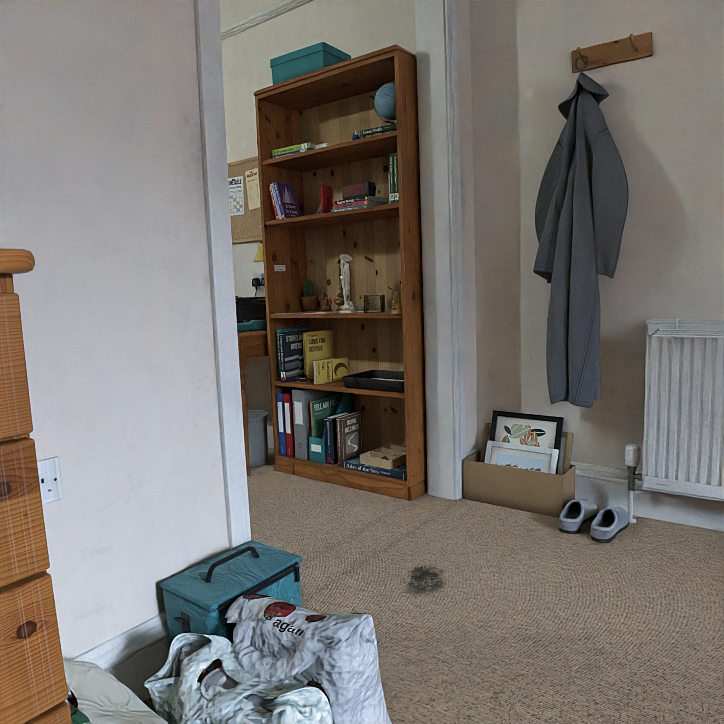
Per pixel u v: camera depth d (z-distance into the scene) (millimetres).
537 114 2266
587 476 2303
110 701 1024
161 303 1307
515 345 2442
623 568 1807
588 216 2066
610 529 1984
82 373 1169
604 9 2069
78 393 1165
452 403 2406
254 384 3440
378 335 2823
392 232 2703
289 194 2802
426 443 2551
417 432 2487
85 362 1173
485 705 1239
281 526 2252
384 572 1856
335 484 2715
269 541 2119
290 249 2942
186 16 1315
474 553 1962
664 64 1978
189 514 1394
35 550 641
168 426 1337
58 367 1130
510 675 1333
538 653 1409
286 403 2869
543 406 2401
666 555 1876
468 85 2395
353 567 1898
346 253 2878
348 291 2637
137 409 1272
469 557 1934
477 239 2486
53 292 1115
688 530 2053
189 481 1390
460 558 1930
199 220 1377
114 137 1196
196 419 1398
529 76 2265
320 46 2514
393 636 1509
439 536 2108
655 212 2059
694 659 1348
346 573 1859
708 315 1998
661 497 2143
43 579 649
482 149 2421
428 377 2459
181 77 1315
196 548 1414
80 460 1174
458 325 2380
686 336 1786
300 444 2850
